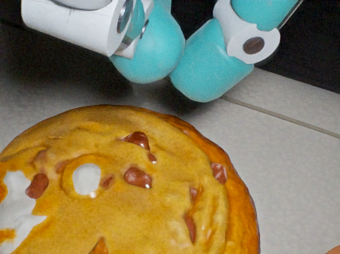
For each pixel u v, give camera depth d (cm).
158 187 18.8
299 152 22.0
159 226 17.9
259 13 12.8
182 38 12.4
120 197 18.5
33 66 25.3
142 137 20.1
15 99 24.1
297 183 21.1
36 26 9.0
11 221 18.0
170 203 18.3
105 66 25.3
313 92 24.5
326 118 23.1
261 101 23.8
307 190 20.9
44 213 18.2
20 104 23.9
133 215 18.1
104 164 19.3
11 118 23.4
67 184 18.7
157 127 20.8
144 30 11.8
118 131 20.5
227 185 19.5
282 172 21.4
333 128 22.8
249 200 19.5
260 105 23.6
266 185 21.1
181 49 12.3
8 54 25.8
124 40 10.6
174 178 19.1
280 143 22.3
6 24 27.2
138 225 17.9
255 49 13.6
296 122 22.9
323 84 118.6
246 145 22.3
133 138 20.0
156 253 17.3
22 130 23.0
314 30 128.6
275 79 25.0
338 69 121.1
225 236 18.1
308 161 21.7
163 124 20.8
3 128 23.1
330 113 23.3
